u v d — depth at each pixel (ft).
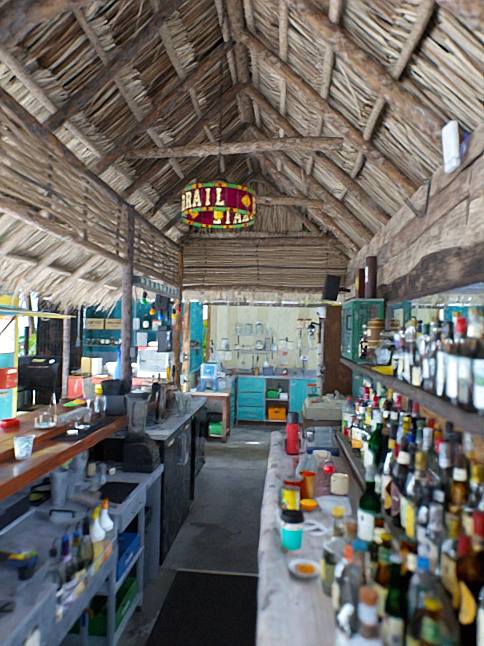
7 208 6.829
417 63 6.838
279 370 28.083
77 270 14.512
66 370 22.432
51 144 8.108
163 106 10.028
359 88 8.434
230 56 10.414
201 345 28.840
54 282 14.511
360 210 13.464
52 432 7.854
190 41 9.510
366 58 6.899
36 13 6.122
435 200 7.654
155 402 12.037
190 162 13.945
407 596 3.824
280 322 28.224
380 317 10.902
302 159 13.877
